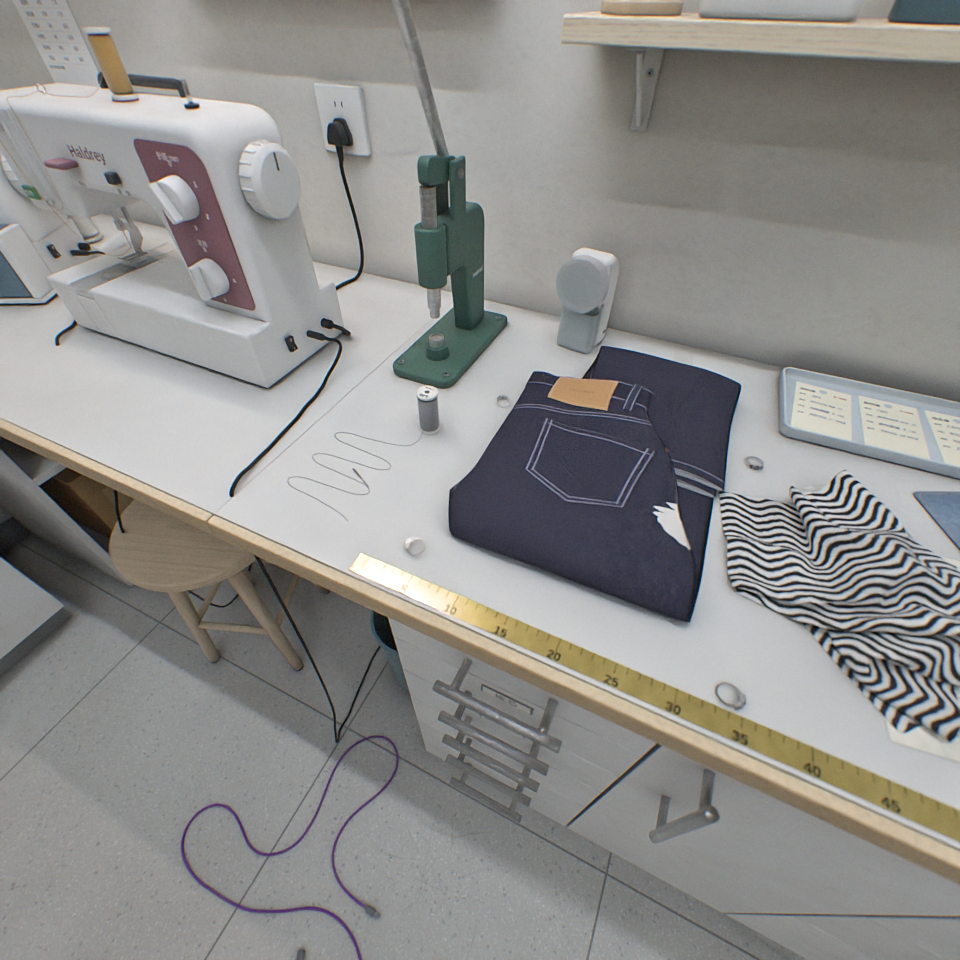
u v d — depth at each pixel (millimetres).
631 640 408
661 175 612
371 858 899
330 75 703
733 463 561
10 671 1135
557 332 767
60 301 825
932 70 462
